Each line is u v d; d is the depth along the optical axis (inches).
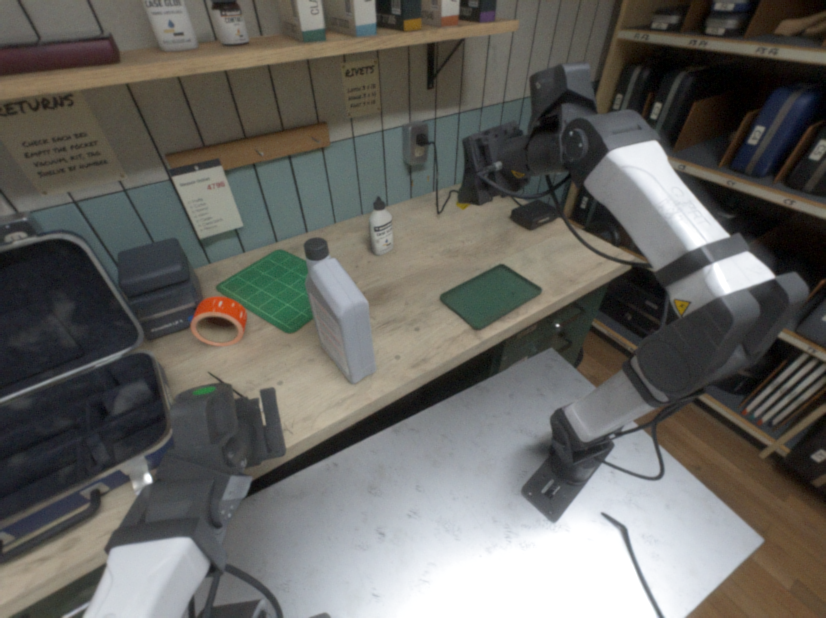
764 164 46.21
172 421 14.97
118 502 23.20
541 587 21.50
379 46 30.92
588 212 67.31
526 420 29.28
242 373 30.34
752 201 56.36
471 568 22.25
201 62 25.33
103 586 10.87
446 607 20.94
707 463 58.04
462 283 37.15
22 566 20.82
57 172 30.81
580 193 67.26
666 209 14.05
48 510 21.59
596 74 58.78
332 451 53.82
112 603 10.38
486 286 37.44
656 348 14.91
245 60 26.58
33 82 21.74
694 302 13.46
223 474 14.07
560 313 41.09
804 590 46.29
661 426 62.76
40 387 29.79
